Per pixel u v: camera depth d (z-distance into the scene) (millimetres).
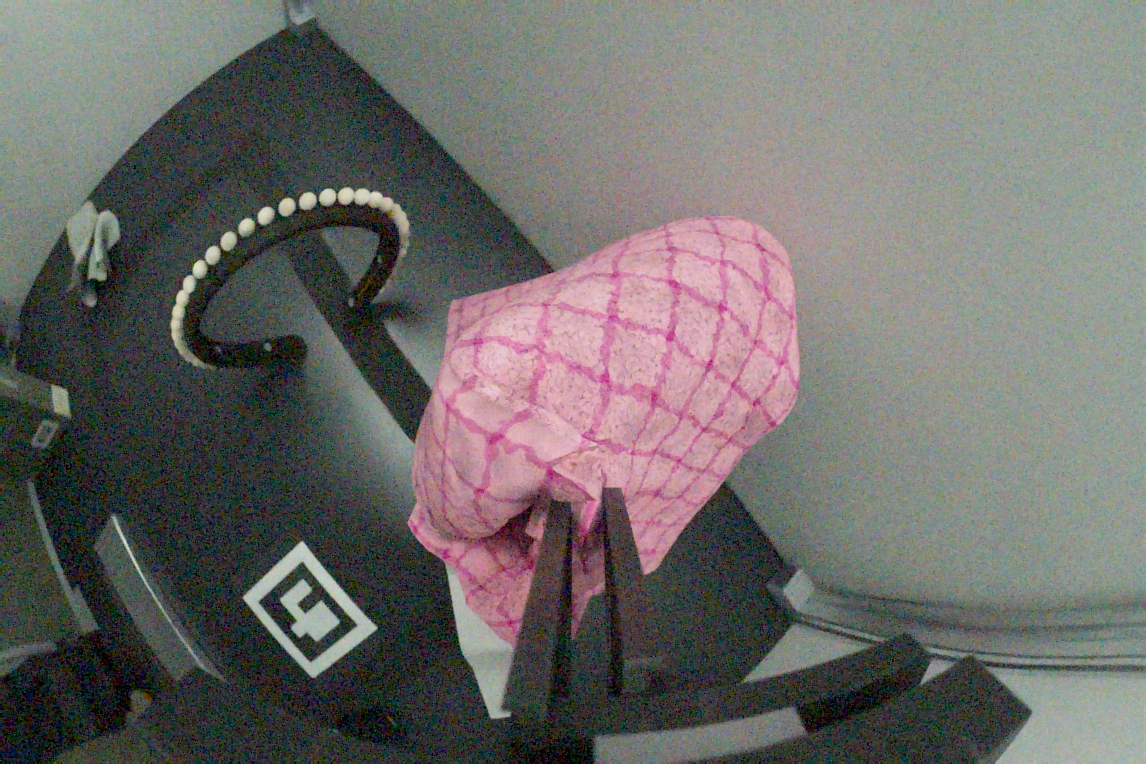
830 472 222
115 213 244
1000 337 91
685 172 175
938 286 108
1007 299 82
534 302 134
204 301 153
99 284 233
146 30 123
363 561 270
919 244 106
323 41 332
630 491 148
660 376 130
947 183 82
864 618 237
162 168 267
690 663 305
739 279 141
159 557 221
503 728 265
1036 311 71
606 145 200
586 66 168
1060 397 69
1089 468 56
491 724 264
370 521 277
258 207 292
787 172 135
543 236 314
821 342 175
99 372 225
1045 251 57
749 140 138
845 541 244
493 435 111
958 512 143
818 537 271
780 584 315
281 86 313
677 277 135
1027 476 95
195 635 216
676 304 131
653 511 185
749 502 327
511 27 176
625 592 60
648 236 174
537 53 181
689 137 159
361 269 304
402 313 306
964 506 138
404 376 299
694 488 182
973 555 140
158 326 254
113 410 227
